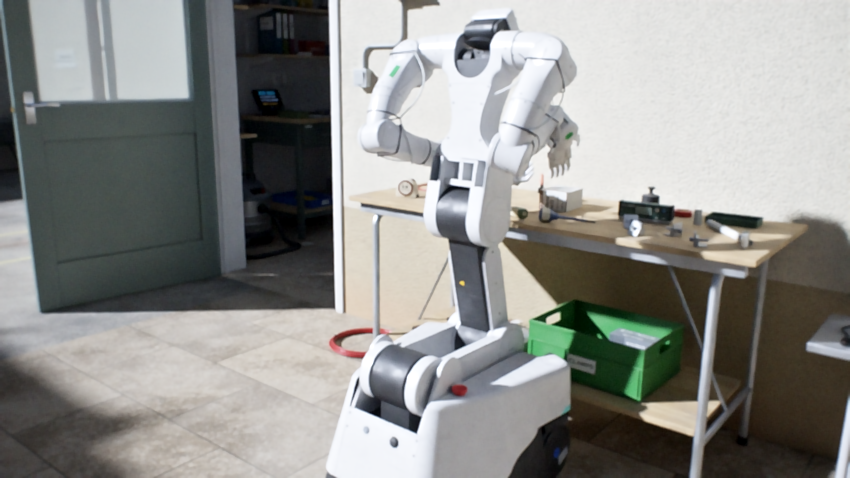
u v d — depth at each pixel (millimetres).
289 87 5733
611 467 2228
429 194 2012
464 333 2149
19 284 4050
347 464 1934
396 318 3401
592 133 2606
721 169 2343
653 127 2461
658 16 2384
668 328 2365
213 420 2503
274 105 5391
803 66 2142
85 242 3673
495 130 1973
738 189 2320
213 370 2918
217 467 2208
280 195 5596
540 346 2355
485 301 2067
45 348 3131
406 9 3041
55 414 2535
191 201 4037
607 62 2523
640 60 2448
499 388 1897
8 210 6141
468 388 1894
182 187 3985
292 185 5915
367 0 3168
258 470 2193
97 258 3716
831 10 2072
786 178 2225
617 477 2173
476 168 1916
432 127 3064
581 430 2457
